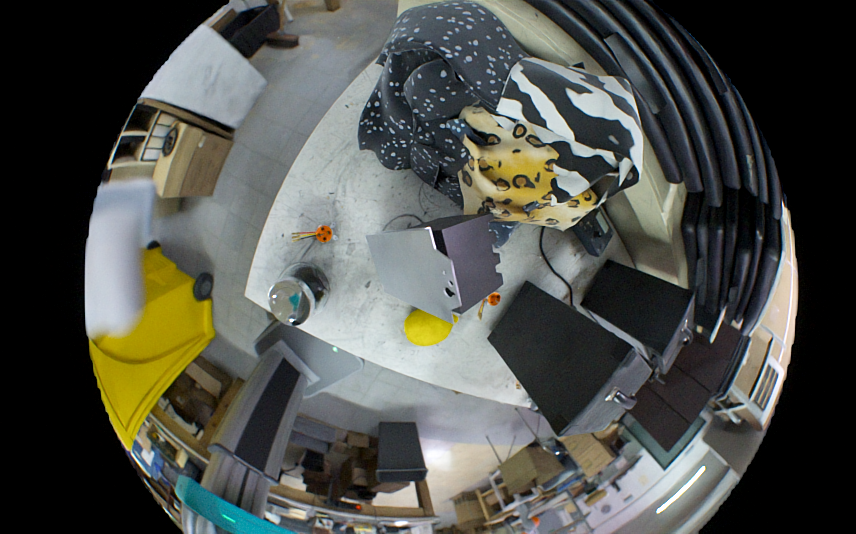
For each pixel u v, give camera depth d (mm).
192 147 393
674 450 1798
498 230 325
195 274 850
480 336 470
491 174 221
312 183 296
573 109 119
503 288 440
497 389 551
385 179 323
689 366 465
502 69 131
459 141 216
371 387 1434
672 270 372
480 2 102
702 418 1547
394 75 154
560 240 432
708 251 264
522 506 1746
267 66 526
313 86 703
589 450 1960
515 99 134
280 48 486
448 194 335
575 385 233
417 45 108
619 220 427
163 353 451
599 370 213
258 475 371
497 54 122
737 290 175
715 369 329
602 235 405
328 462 1685
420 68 126
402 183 331
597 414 224
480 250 227
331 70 687
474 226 215
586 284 496
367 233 348
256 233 922
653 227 329
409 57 143
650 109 151
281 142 788
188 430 1202
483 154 199
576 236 438
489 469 2483
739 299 180
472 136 202
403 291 284
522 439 2272
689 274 382
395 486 1355
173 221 662
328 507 773
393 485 1340
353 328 400
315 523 684
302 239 323
